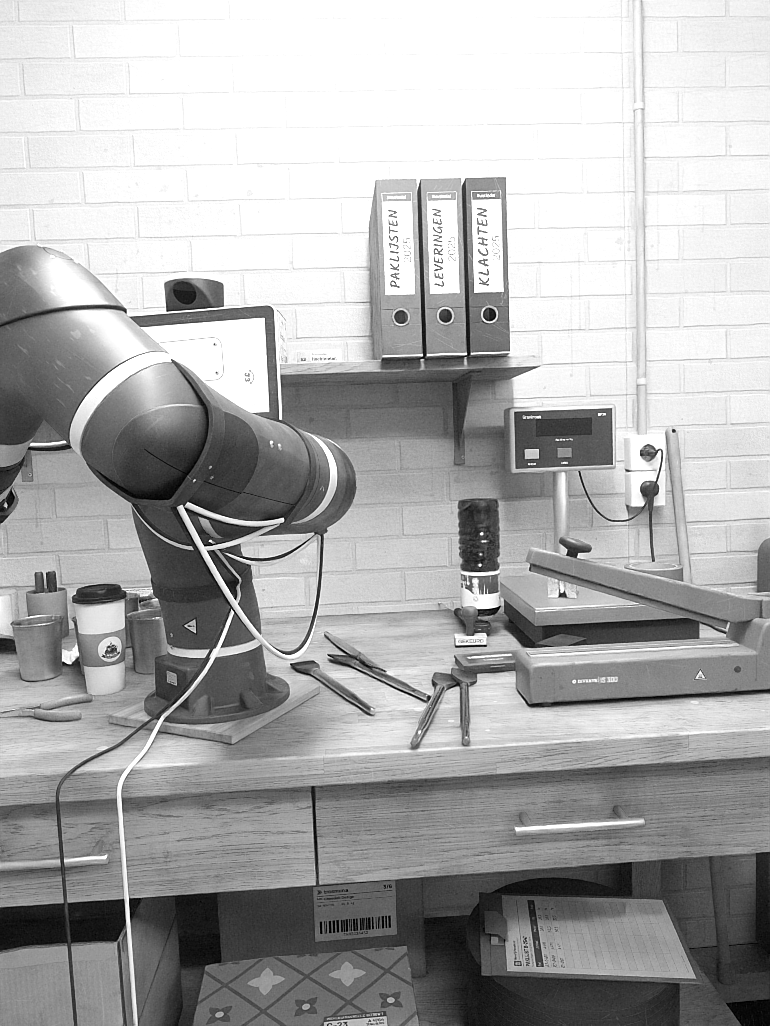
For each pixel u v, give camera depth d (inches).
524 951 49.88
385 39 63.62
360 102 63.93
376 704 43.04
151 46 62.55
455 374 59.98
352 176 64.39
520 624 56.78
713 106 65.74
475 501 55.63
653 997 45.48
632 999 45.36
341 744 37.34
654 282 66.71
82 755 37.21
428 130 64.46
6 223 63.02
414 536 67.30
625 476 67.77
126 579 66.08
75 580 65.82
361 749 36.61
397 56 63.80
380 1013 47.24
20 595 65.64
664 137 65.71
